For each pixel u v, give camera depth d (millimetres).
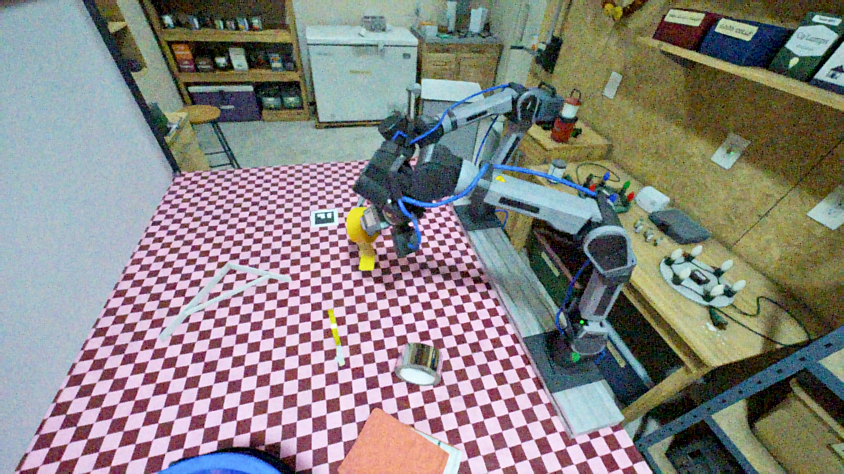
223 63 3282
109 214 889
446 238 1109
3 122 634
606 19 1881
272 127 3633
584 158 1973
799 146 1164
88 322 774
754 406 1174
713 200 1455
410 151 847
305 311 858
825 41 977
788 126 1186
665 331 1171
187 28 3067
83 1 890
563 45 2242
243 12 3367
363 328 833
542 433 680
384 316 863
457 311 891
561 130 1837
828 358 861
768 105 1233
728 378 1485
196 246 1002
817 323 1148
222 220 1097
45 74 743
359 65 3353
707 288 1220
